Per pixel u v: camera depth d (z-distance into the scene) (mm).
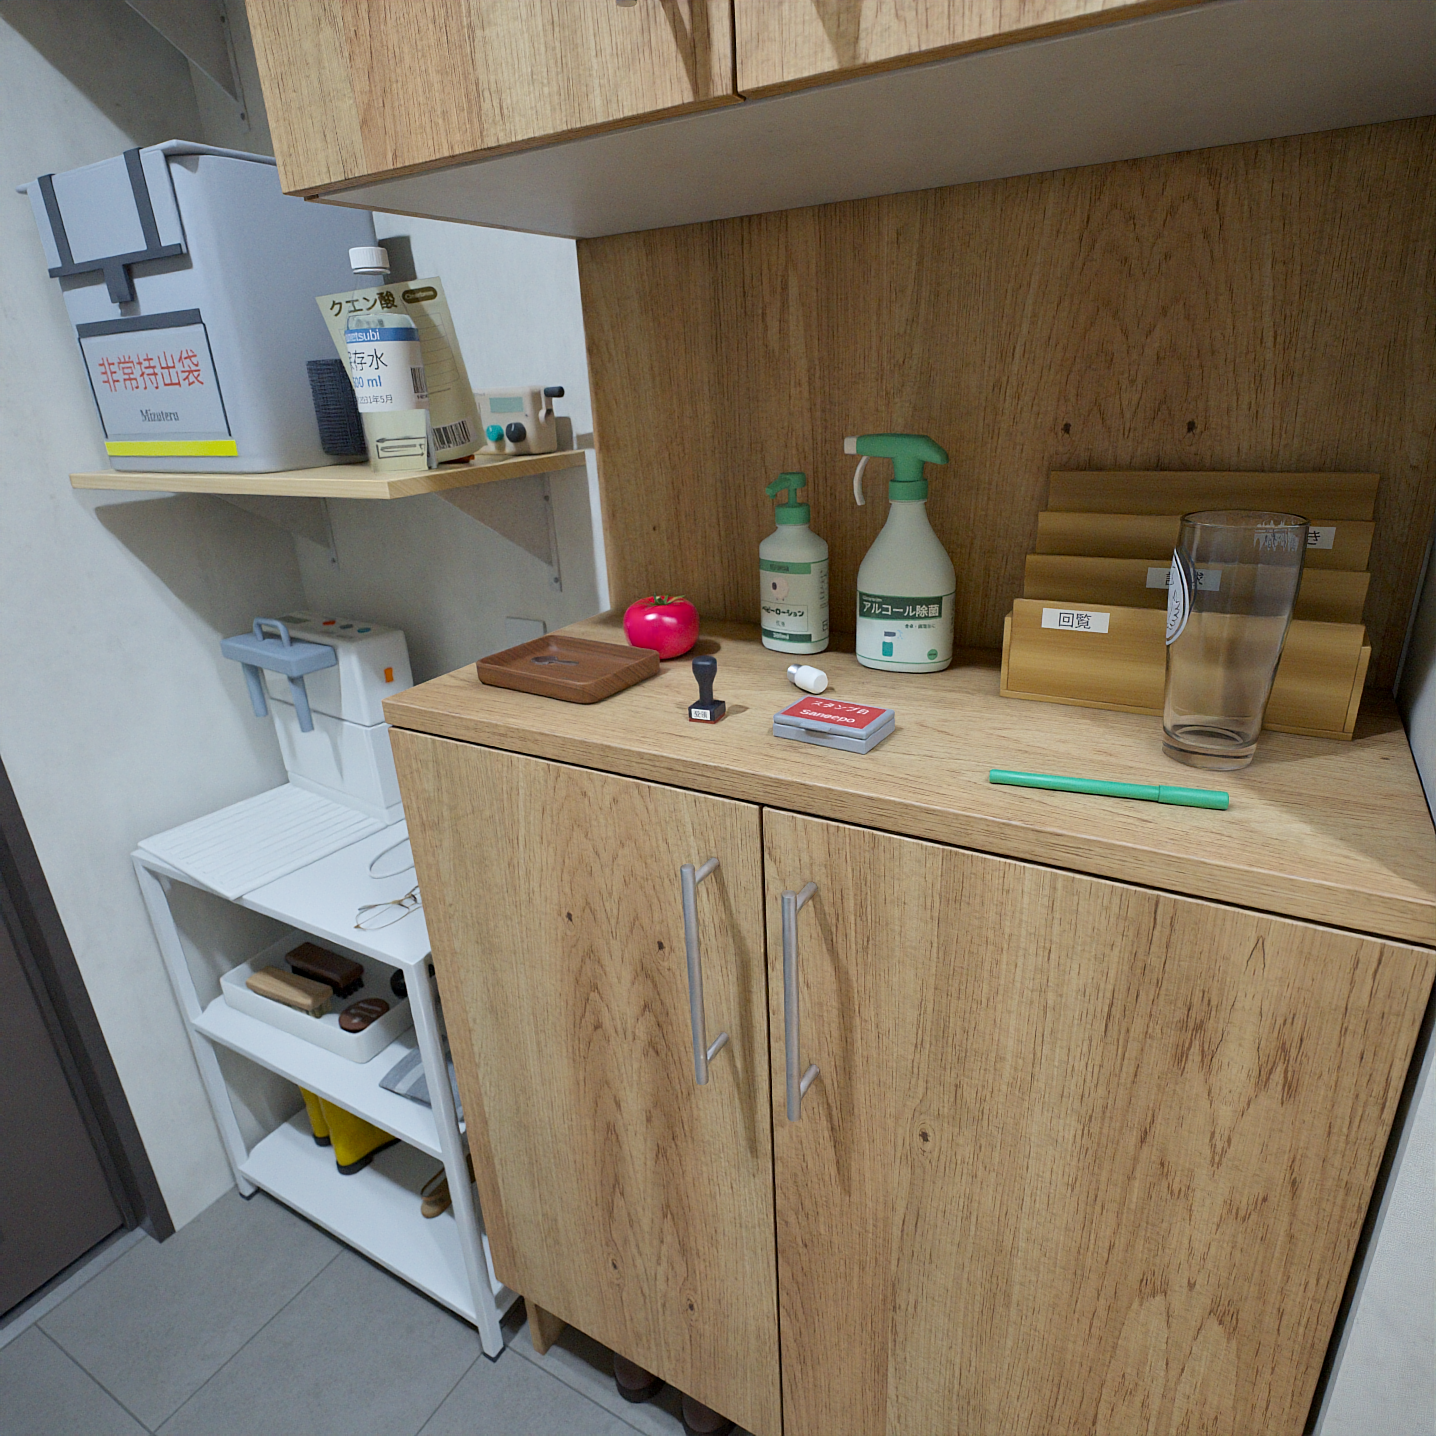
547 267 1022
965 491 858
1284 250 679
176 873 1191
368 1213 1349
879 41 454
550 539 1149
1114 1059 581
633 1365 1128
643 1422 1126
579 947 816
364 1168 1427
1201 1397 636
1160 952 541
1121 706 720
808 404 907
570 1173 950
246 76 1149
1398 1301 531
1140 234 721
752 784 653
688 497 1014
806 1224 787
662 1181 872
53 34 1061
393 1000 1349
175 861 1194
